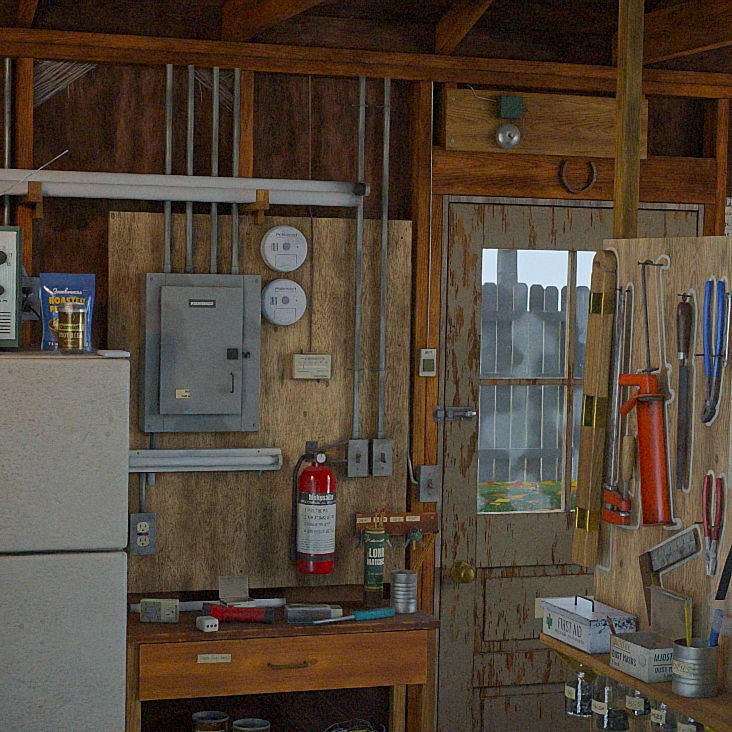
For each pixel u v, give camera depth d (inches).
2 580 153.16
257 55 187.98
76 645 155.63
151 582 186.71
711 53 209.68
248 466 188.00
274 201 183.75
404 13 194.64
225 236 187.17
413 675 184.00
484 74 196.58
